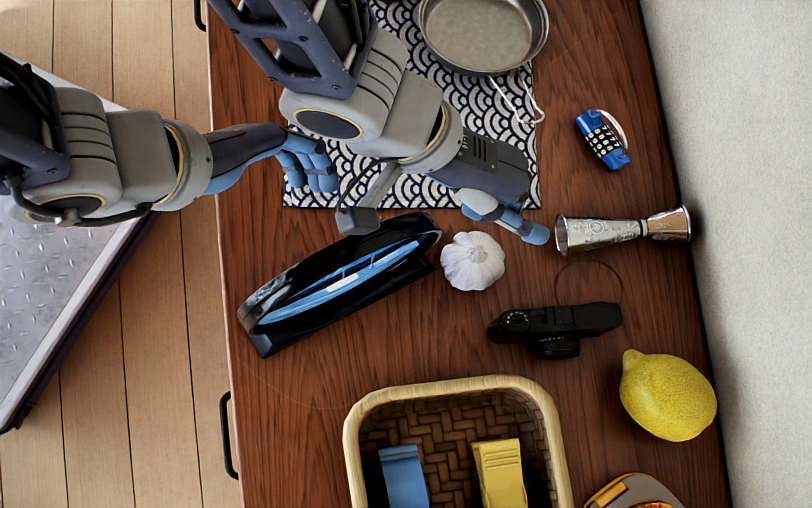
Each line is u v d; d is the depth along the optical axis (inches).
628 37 40.69
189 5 74.93
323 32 23.69
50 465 65.39
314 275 29.72
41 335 60.58
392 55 26.70
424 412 35.72
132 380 67.39
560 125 39.38
